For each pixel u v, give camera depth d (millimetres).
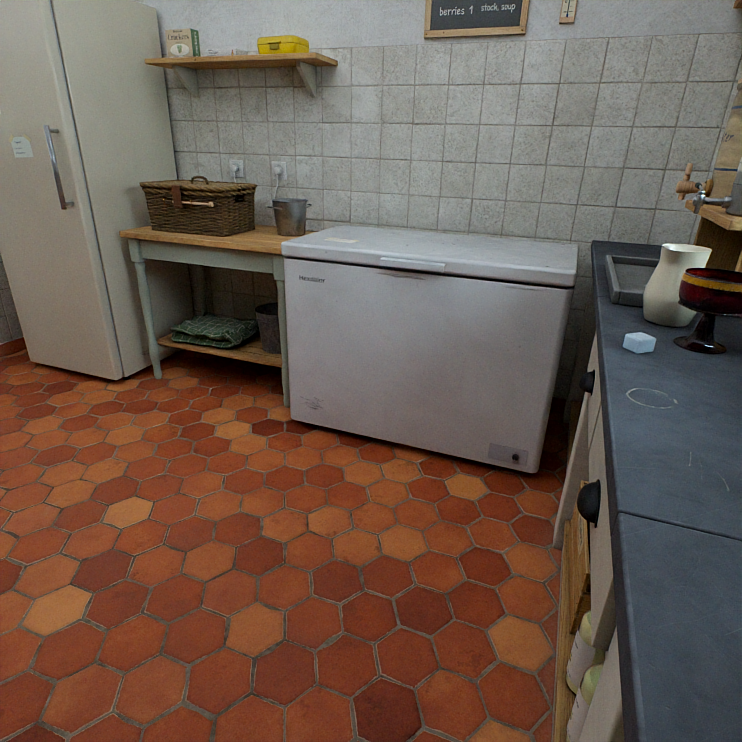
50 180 2300
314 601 1459
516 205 2264
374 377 2089
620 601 446
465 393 1967
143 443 2197
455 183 2322
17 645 1308
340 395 2186
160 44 2587
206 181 2434
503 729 1151
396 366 2032
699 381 843
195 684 1227
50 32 2037
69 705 1173
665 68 1898
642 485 573
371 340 2028
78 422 2344
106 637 1336
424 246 1995
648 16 1862
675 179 2017
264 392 2679
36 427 2294
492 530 1753
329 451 2178
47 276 2546
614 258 1673
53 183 2301
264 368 2966
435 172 2336
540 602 1478
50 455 2095
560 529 1642
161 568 1557
